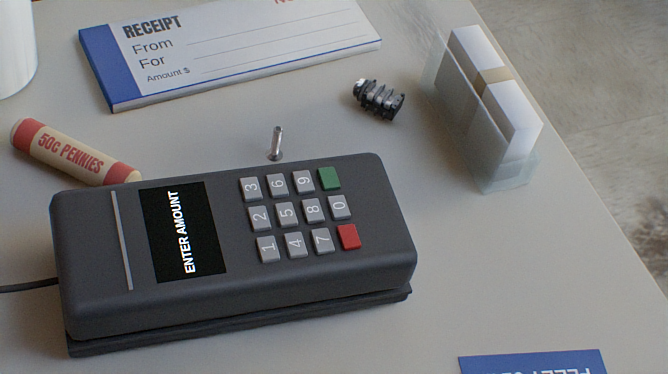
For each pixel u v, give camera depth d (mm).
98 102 623
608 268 603
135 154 602
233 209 526
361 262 520
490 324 566
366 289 535
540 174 642
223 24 668
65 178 584
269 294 511
